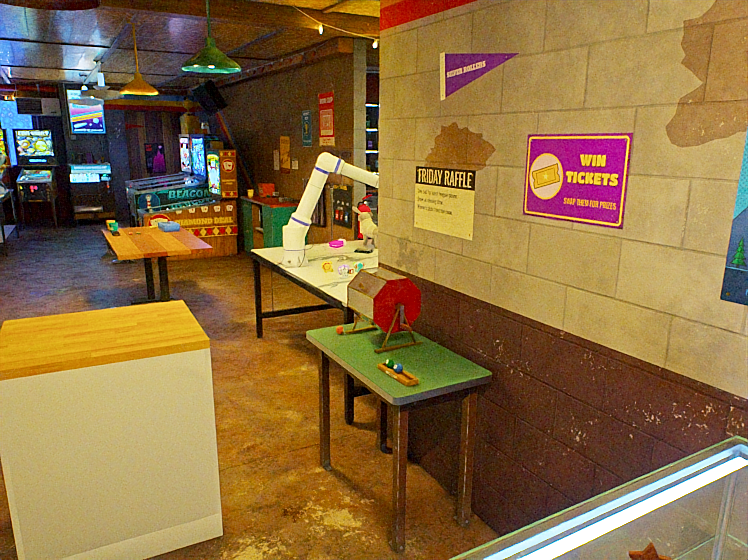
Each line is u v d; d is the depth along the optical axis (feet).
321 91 22.078
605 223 6.146
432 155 8.759
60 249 29.455
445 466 9.453
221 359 14.989
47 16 16.379
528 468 7.681
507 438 7.989
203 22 17.050
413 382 7.554
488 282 7.957
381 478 9.785
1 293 21.116
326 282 12.476
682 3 5.160
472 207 8.066
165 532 7.920
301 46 21.335
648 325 5.842
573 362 6.775
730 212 5.006
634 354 6.028
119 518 7.570
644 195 5.712
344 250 16.079
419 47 8.730
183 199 29.524
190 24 17.366
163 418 7.547
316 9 15.178
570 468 7.014
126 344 7.385
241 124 31.382
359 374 7.982
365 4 14.608
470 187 8.053
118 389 7.193
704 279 5.278
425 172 8.970
